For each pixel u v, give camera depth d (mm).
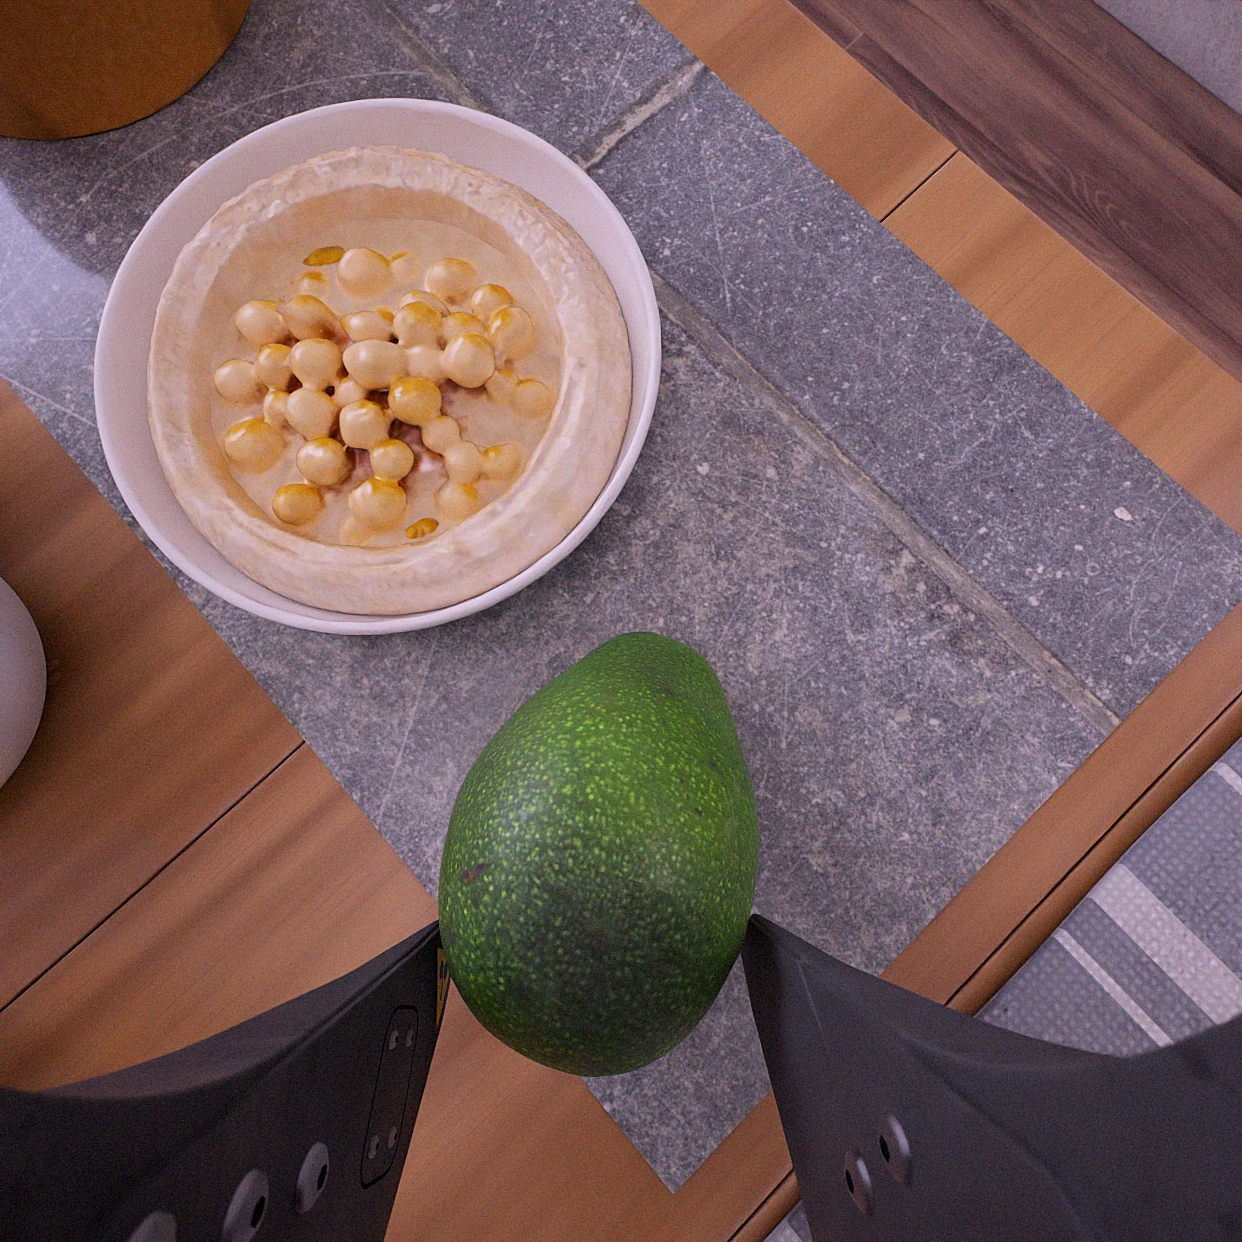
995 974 170
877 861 175
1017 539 188
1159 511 188
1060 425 193
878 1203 77
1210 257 1015
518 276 185
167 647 190
